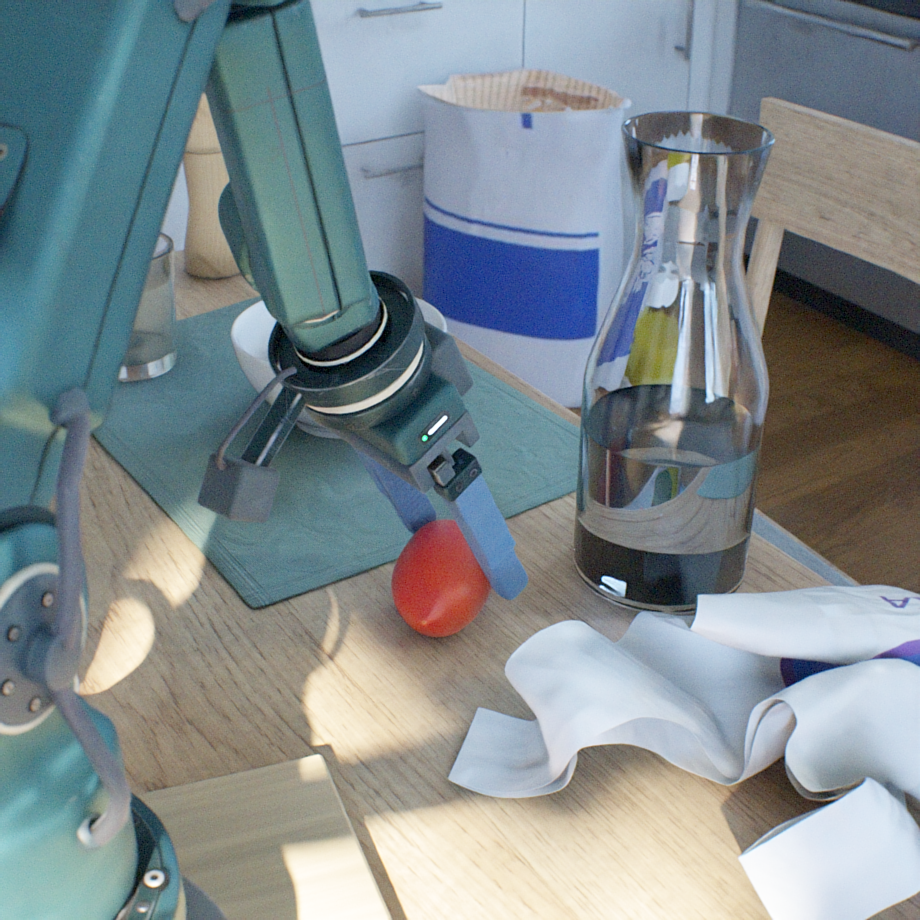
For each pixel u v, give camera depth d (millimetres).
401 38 2448
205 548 770
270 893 533
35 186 322
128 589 738
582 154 2312
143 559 764
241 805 576
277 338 608
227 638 702
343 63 2405
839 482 2323
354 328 570
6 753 341
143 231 351
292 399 578
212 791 583
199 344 1009
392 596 736
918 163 1156
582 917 541
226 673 677
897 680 577
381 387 573
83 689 663
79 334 335
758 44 2765
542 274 2402
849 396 2611
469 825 587
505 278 2431
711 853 571
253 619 716
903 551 2135
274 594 731
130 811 402
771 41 2731
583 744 592
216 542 775
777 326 2896
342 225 470
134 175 342
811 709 565
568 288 2411
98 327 342
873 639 594
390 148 2538
